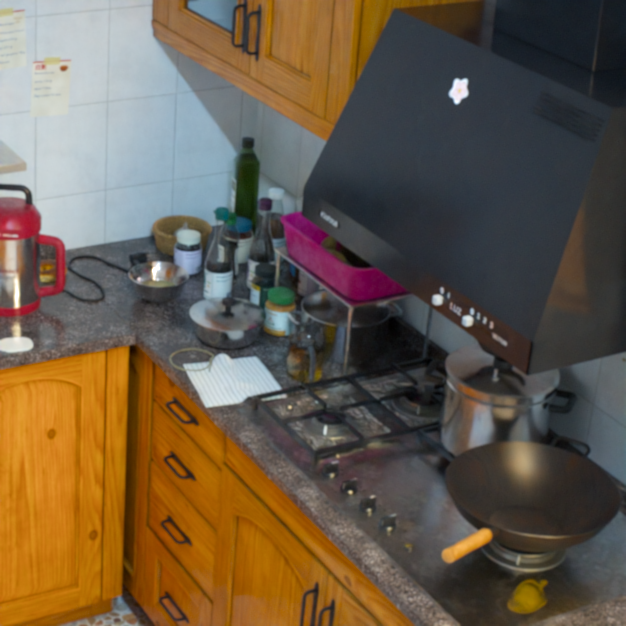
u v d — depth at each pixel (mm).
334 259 3373
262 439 3211
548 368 2456
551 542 2664
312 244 3461
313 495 3018
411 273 2706
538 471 2931
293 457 3133
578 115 2411
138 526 3879
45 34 3805
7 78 3810
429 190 2691
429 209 2682
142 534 3863
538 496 2906
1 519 3726
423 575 2764
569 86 2453
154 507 3762
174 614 3764
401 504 2979
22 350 3547
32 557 3815
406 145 2766
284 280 3933
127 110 3992
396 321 3654
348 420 3266
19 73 3818
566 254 2396
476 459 2923
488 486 2915
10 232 3610
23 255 3650
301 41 3254
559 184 2427
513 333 2459
